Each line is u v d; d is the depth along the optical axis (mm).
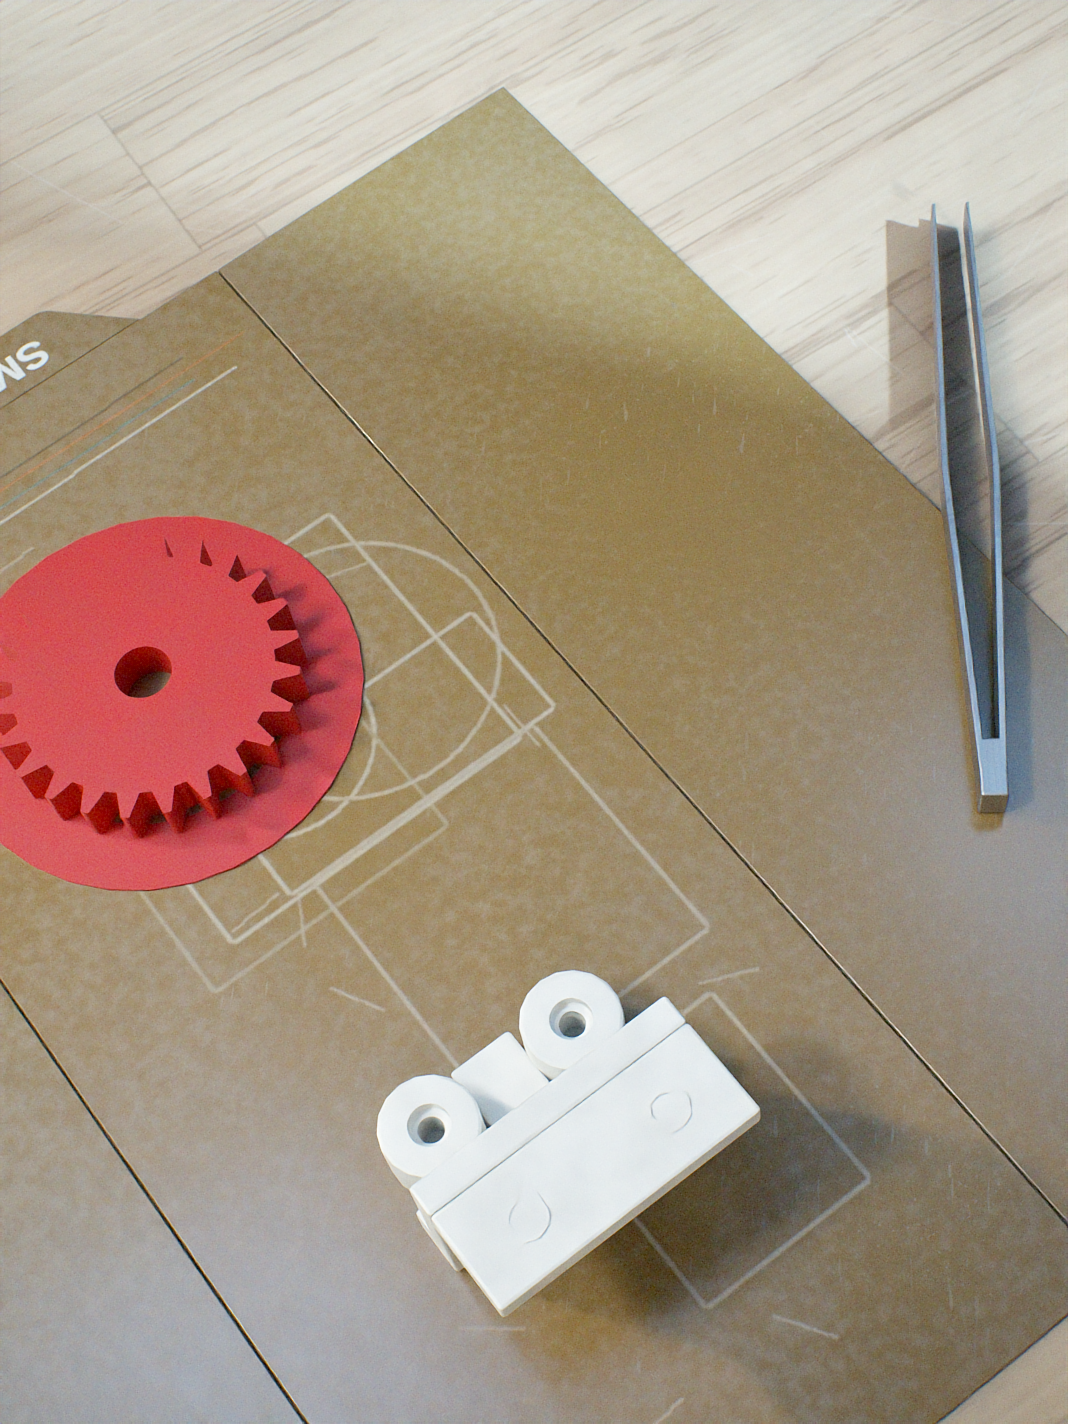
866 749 375
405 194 435
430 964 366
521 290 422
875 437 402
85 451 416
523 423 409
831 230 423
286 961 368
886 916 362
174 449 414
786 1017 356
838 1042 354
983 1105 347
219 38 458
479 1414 334
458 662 389
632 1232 344
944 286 415
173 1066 362
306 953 369
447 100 445
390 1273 344
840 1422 329
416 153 439
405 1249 346
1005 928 359
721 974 360
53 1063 364
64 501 411
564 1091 319
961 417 403
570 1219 311
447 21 454
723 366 411
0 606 402
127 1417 339
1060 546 389
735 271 421
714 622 388
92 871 378
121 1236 351
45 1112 361
